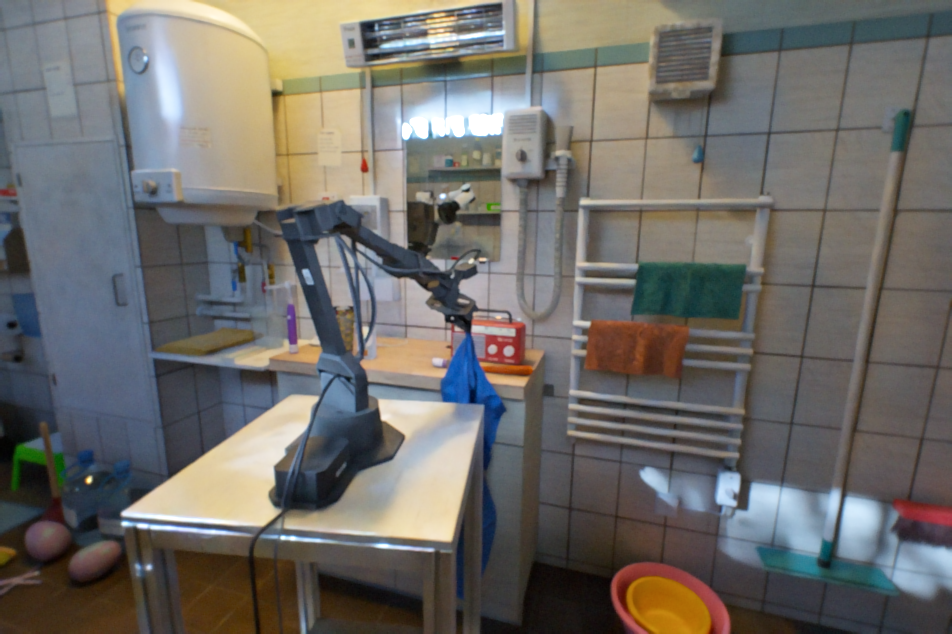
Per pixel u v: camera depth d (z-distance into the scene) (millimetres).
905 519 1222
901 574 1314
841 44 1137
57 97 1565
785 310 1278
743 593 1459
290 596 1494
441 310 1053
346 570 1475
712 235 1298
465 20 1329
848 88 1147
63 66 1532
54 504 1836
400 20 1330
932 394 1214
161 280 1673
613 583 1408
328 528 611
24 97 1613
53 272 1728
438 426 935
